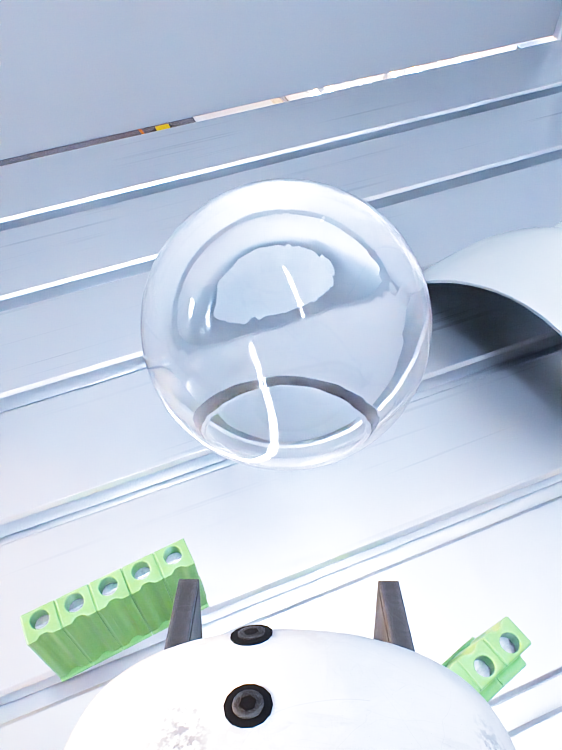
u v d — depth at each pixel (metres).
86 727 0.097
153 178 0.369
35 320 0.303
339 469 0.252
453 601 0.221
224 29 0.373
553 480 0.256
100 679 0.218
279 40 0.391
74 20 0.340
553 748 0.194
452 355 0.287
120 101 0.382
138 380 0.281
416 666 0.099
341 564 0.235
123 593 0.186
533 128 0.395
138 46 0.362
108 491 0.252
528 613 0.218
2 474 0.253
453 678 0.101
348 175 0.368
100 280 0.327
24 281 0.319
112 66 0.365
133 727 0.090
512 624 0.180
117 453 0.258
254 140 0.391
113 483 0.251
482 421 0.265
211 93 0.400
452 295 0.309
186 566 0.191
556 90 0.429
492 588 0.223
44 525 0.253
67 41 0.347
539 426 0.263
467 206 0.350
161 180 0.369
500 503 0.252
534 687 0.215
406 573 0.227
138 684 0.097
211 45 0.377
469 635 0.214
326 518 0.240
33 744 0.196
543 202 0.351
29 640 0.179
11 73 0.348
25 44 0.340
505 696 0.203
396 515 0.240
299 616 0.218
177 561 0.198
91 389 0.278
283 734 0.083
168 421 0.267
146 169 0.375
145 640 0.217
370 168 0.372
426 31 0.424
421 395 0.288
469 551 0.231
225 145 0.388
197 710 0.088
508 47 0.618
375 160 0.377
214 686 0.091
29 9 0.329
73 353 0.291
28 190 0.364
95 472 0.253
